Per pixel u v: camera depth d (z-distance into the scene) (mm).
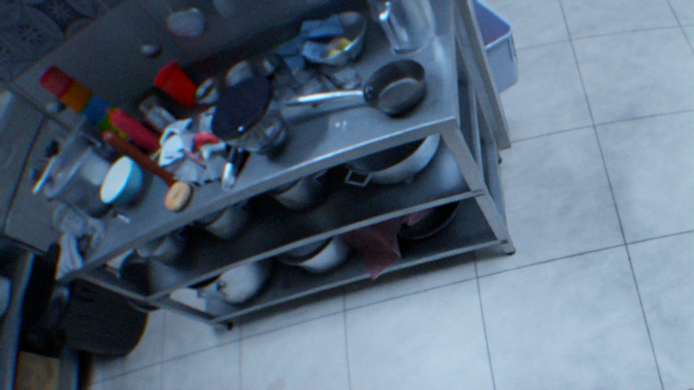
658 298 1661
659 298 1661
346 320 1604
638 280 1678
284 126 811
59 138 1248
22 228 1057
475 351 1588
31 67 560
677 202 1774
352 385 1535
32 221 1112
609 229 1733
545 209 1751
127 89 816
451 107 878
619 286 1670
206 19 749
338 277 1496
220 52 879
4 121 919
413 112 875
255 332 1574
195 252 1143
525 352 1593
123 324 1406
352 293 1635
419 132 878
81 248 761
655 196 1779
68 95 618
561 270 1681
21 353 1073
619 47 2015
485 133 1593
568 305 1645
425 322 1612
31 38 506
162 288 1104
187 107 887
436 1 986
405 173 1148
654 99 1922
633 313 1643
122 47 699
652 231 1735
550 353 1594
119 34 663
